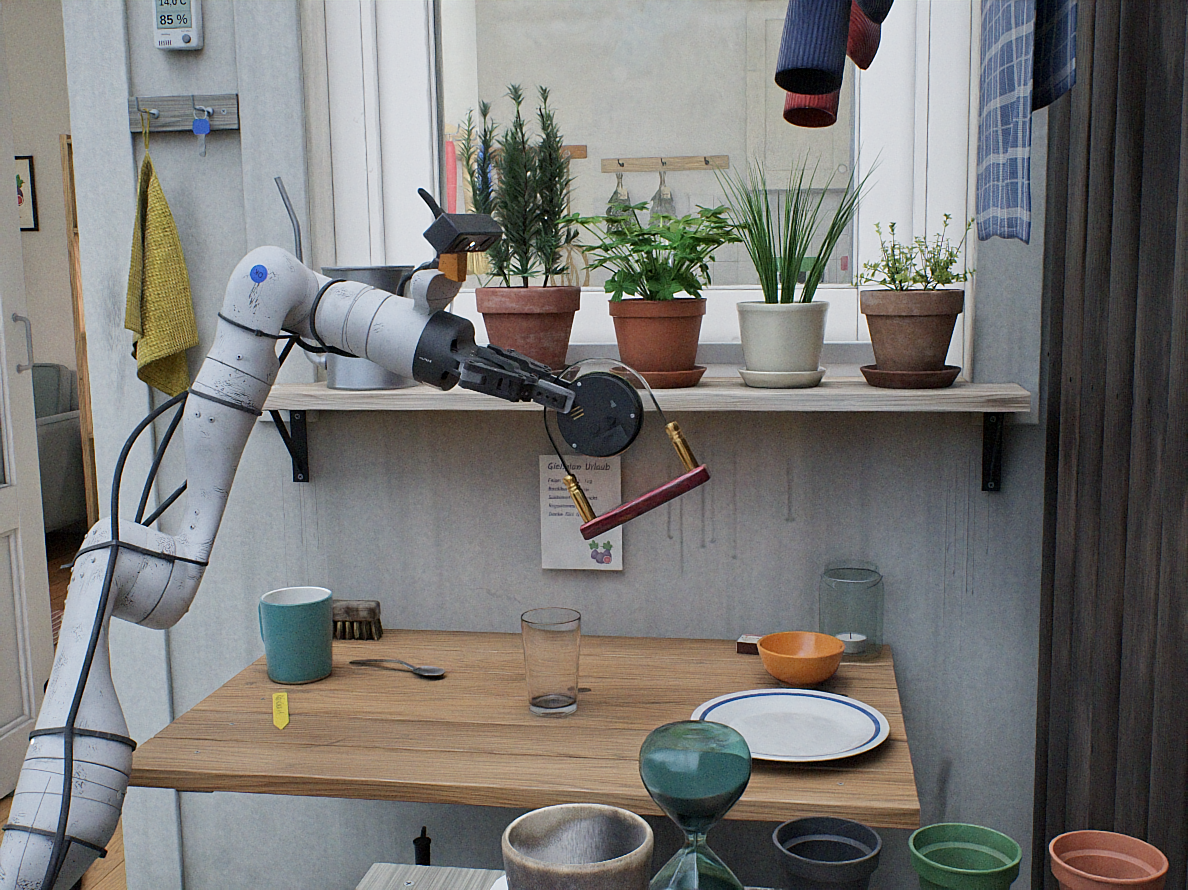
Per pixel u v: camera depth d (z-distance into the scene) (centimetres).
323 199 171.3
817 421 160.1
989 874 77.6
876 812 115.8
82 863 113.1
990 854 82.8
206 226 169.3
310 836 179.8
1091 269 127.2
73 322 540.3
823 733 131.2
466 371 119.8
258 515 174.1
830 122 134.4
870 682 148.5
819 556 162.5
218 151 167.6
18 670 308.4
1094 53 127.2
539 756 128.2
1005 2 116.7
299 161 164.8
